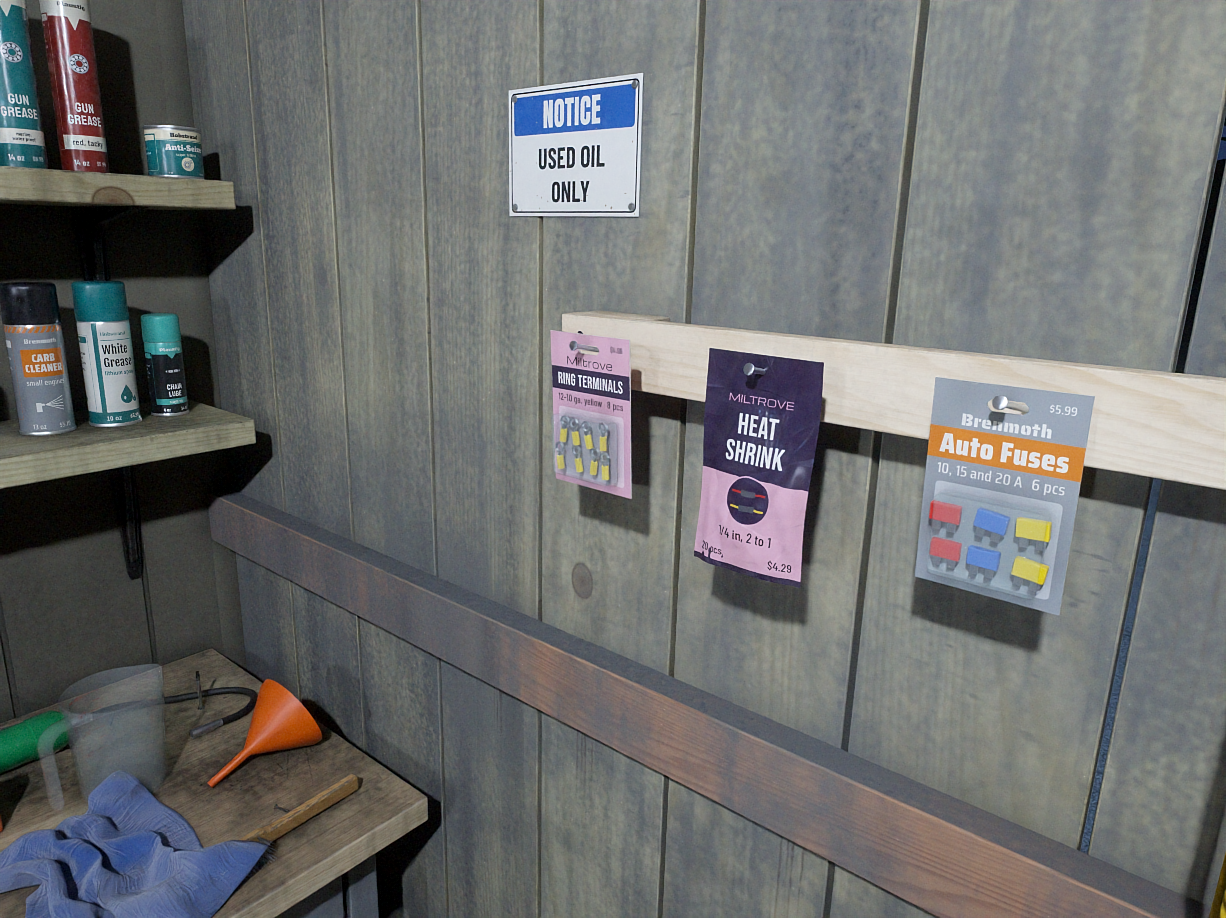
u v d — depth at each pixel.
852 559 0.710
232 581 1.503
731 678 0.818
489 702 1.081
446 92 0.928
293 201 1.167
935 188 0.613
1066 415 0.482
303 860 0.992
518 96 0.857
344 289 1.125
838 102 0.647
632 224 0.796
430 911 1.275
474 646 1.017
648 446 0.833
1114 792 0.608
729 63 0.701
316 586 1.245
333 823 1.055
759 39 0.680
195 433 1.170
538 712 1.023
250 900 0.931
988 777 0.667
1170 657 0.569
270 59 1.140
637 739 0.864
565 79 0.817
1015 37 0.562
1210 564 0.544
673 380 0.728
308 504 1.292
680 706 0.817
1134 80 0.524
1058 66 0.549
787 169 0.684
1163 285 0.534
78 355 1.247
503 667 0.988
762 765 0.765
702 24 0.718
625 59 0.767
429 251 0.996
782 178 0.689
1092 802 2.602
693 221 0.759
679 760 0.831
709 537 0.655
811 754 0.741
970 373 0.566
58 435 1.111
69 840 0.965
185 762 1.168
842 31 0.636
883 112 0.627
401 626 1.114
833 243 0.670
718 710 0.807
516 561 0.995
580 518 0.913
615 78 0.776
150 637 1.411
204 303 1.376
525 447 0.950
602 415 0.719
